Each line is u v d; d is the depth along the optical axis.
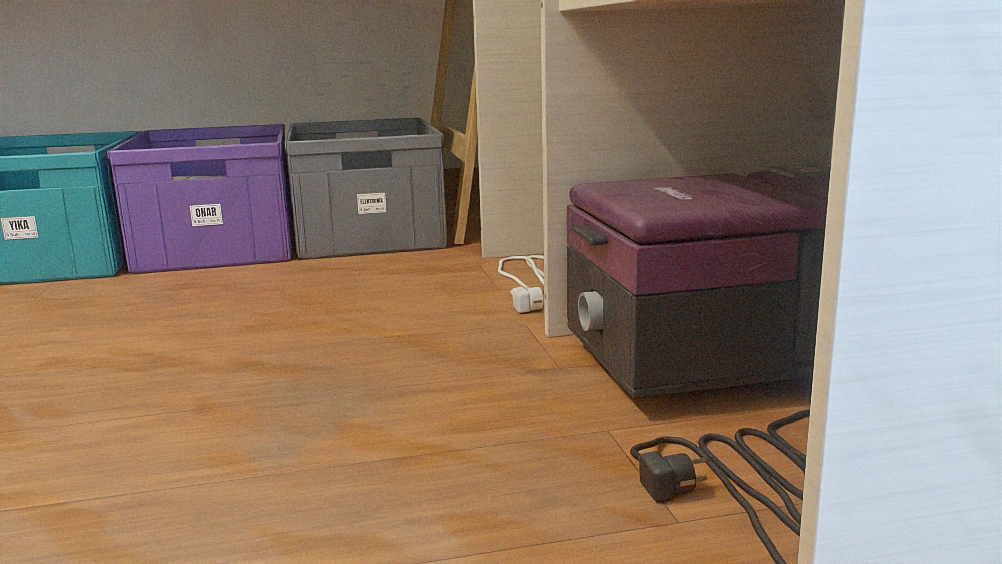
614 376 0.991
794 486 0.795
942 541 0.592
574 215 1.093
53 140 1.897
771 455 0.867
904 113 0.493
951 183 0.513
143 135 1.875
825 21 1.187
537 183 1.661
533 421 0.959
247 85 2.199
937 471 0.573
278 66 2.203
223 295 1.481
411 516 0.774
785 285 0.940
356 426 0.959
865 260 0.515
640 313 0.909
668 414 0.967
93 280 1.602
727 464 0.851
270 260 1.686
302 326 1.306
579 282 1.097
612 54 1.132
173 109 2.175
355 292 1.476
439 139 1.695
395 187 1.706
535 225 1.683
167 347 1.231
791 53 1.189
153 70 2.140
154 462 0.890
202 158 1.600
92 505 0.810
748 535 0.731
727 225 0.904
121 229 1.690
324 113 2.261
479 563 0.702
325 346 1.216
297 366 1.144
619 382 0.976
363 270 1.618
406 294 1.456
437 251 1.748
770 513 0.763
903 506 0.575
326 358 1.170
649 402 1.000
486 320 1.309
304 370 1.129
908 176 0.505
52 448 0.929
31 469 0.884
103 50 2.102
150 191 1.598
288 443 0.923
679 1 0.879
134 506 0.806
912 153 0.501
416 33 2.257
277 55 2.195
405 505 0.793
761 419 0.948
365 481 0.838
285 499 0.810
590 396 1.021
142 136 1.862
